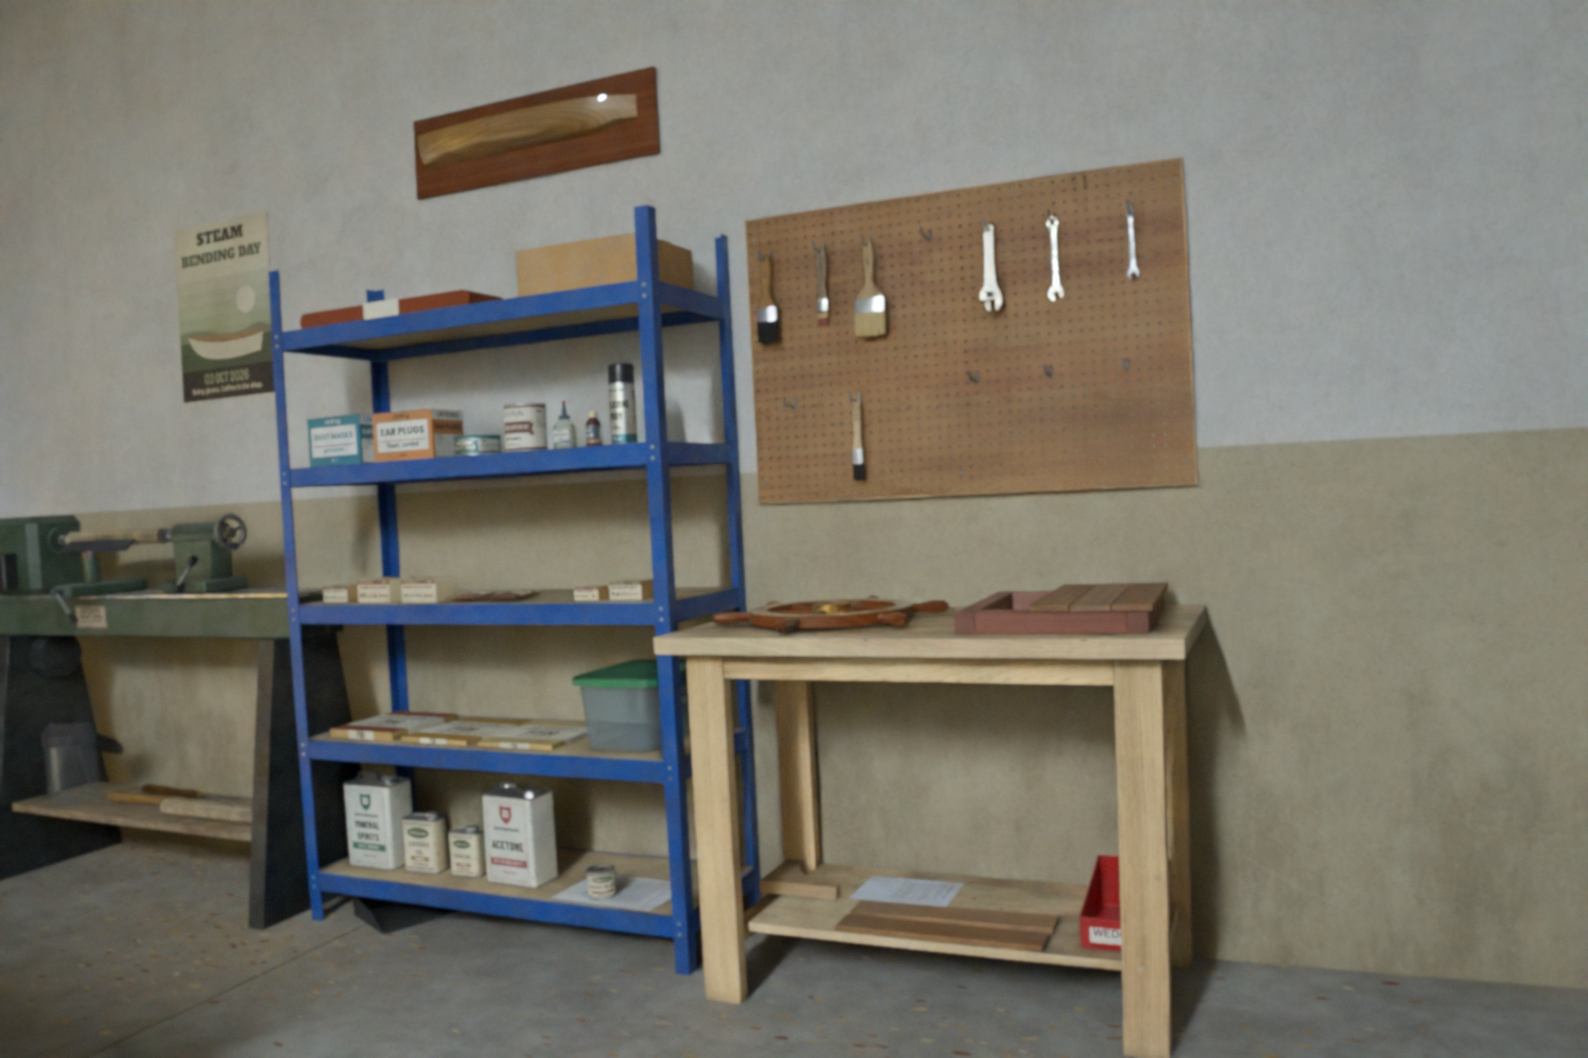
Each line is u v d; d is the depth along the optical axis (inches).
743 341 122.87
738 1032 97.92
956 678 94.15
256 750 129.25
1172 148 104.85
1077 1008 98.91
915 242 113.94
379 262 141.69
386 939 122.75
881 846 119.82
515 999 106.44
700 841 104.07
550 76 130.57
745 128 121.45
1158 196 104.70
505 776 138.27
